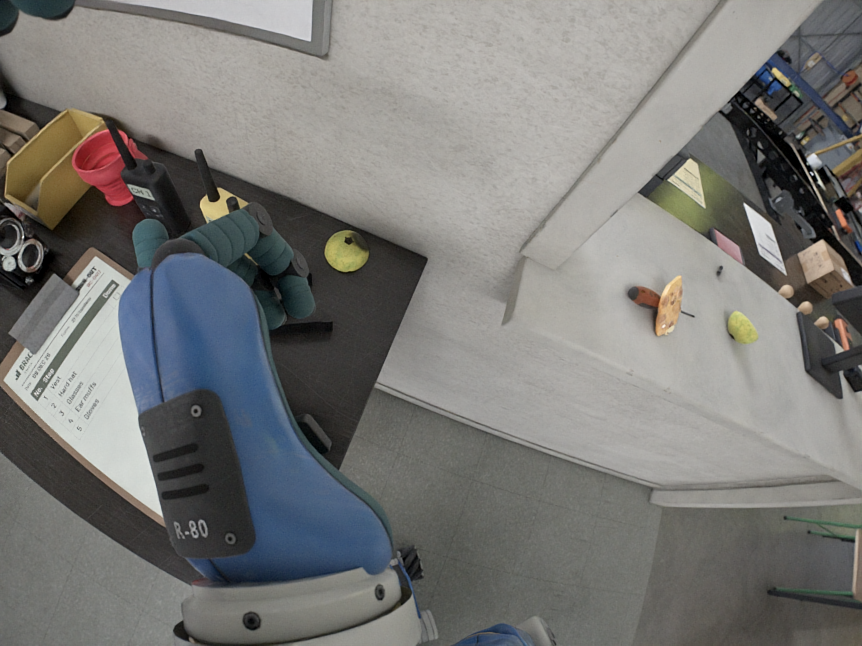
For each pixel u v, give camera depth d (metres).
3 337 0.320
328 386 0.412
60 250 0.388
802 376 0.493
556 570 1.150
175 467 0.073
